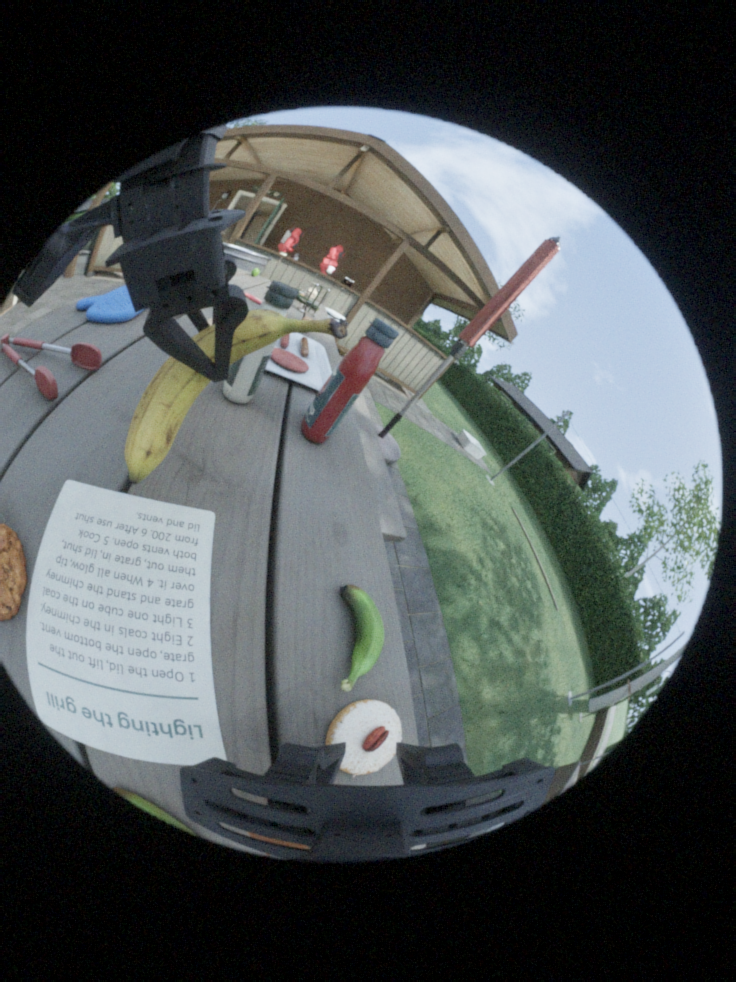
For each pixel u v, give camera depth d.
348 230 3.165
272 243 3.241
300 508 0.266
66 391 0.160
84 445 0.154
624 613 2.262
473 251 1.868
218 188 1.918
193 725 0.090
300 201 2.558
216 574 0.174
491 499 3.159
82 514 0.126
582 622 3.098
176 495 0.192
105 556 0.124
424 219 1.907
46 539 0.094
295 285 2.433
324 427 0.326
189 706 0.098
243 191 2.135
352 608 0.206
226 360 0.132
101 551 0.124
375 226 3.094
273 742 0.116
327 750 0.089
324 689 0.155
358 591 0.215
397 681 0.188
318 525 0.265
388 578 0.269
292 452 0.315
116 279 1.666
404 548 1.486
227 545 0.194
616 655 1.950
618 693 1.079
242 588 0.179
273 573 0.209
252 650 0.151
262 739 0.106
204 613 0.148
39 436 0.119
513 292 1.058
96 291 1.306
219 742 0.089
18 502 0.084
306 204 2.629
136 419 0.121
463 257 2.104
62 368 0.163
